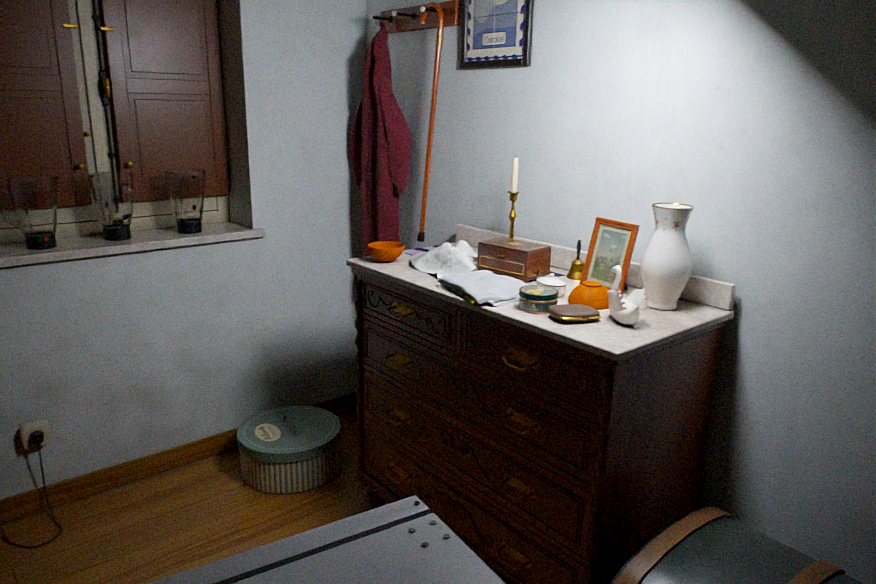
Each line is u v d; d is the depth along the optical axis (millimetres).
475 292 1711
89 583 1992
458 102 2387
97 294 2306
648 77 1791
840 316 1514
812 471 1619
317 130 2708
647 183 1845
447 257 1985
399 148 2567
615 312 1556
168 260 2437
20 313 2167
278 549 850
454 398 1878
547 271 1971
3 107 2172
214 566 817
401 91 2632
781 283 1605
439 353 1905
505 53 2156
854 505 1556
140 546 2162
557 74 2025
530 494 1680
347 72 2738
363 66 2779
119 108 2392
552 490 1631
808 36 1473
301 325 2864
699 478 1828
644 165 1843
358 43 2741
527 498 1706
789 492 1672
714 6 1623
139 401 2483
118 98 2382
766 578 1349
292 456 2422
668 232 1621
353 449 2792
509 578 1820
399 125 2559
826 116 1471
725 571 1371
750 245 1648
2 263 2078
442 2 2342
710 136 1683
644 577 1382
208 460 2686
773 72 1542
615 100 1882
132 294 2381
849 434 1539
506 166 2253
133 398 2466
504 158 2254
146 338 2448
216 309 2599
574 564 1617
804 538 1661
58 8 2208
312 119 2683
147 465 2546
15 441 2242
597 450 1505
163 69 2459
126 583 1995
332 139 2761
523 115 2157
